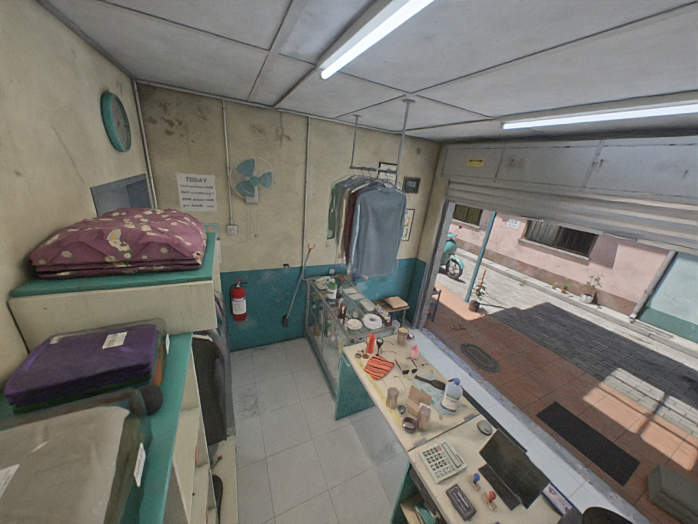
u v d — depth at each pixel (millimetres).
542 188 2190
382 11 674
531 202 2278
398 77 1223
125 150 1466
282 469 1951
